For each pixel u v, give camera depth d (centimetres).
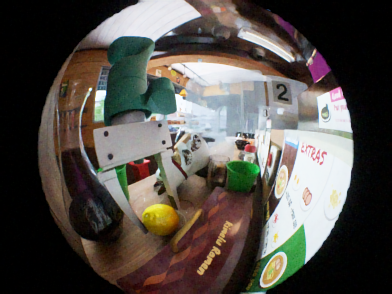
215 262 5.2
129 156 9.3
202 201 24.0
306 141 5.2
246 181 18.1
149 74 131.8
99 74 57.9
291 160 8.6
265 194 19.4
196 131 286.1
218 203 15.1
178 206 16.1
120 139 8.6
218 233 9.3
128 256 6.3
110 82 7.3
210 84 268.0
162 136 13.2
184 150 27.2
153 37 62.2
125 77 7.8
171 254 6.2
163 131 13.4
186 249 7.1
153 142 12.0
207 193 27.4
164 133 13.5
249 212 12.1
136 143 10.2
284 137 12.4
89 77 45.7
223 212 13.0
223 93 261.2
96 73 52.7
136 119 10.2
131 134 9.7
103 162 6.9
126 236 10.5
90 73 43.6
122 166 21.8
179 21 39.1
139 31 39.9
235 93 242.1
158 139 12.7
